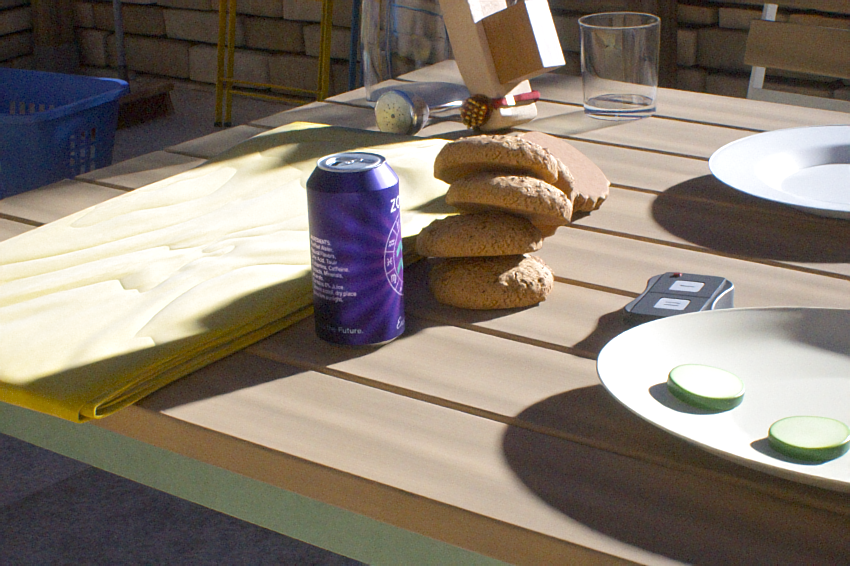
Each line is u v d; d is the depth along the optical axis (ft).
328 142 5.209
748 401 3.440
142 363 3.646
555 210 4.017
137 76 17.979
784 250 4.361
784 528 2.976
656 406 3.365
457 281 4.052
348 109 5.939
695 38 13.796
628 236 4.535
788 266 4.261
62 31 17.946
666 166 5.120
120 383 3.568
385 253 3.777
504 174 4.053
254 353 3.884
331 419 3.499
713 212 4.681
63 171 13.345
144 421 3.595
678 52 13.852
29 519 8.655
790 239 4.441
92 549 8.331
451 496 3.153
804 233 4.482
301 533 3.614
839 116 5.598
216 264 4.246
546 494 3.143
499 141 4.065
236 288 4.063
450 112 5.838
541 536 3.001
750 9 13.415
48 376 3.605
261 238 4.431
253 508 3.688
